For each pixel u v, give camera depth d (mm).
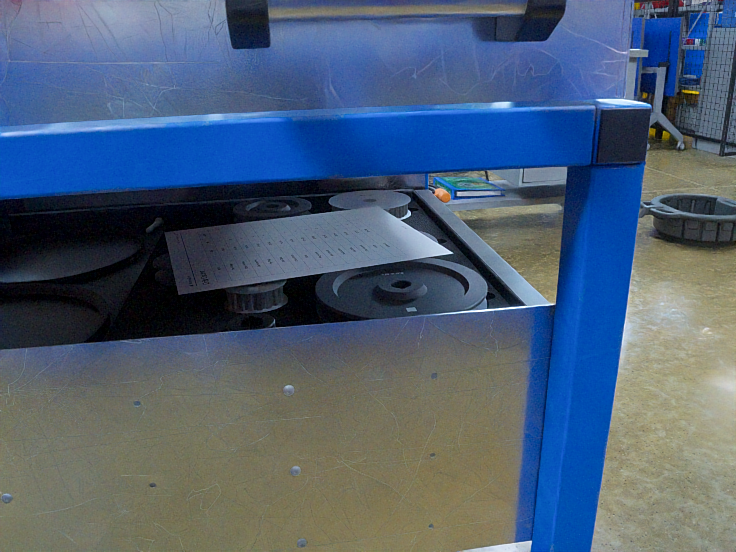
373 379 468
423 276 611
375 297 565
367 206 855
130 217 928
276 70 350
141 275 673
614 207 405
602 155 390
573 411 458
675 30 4744
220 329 541
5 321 620
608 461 1412
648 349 1910
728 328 2026
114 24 330
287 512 500
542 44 366
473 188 2970
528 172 2753
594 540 1188
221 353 443
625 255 419
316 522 507
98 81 339
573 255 430
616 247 416
